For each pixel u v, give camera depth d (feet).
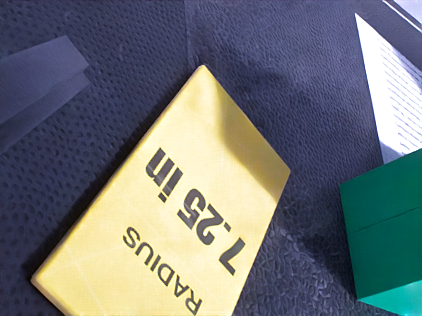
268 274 0.520
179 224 0.447
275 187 0.557
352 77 0.822
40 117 0.197
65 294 0.355
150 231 0.423
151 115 0.490
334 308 0.570
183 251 0.439
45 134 0.405
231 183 0.512
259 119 0.610
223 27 0.633
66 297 0.355
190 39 0.580
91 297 0.367
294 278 0.544
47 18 0.450
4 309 0.335
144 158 0.449
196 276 0.438
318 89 0.733
